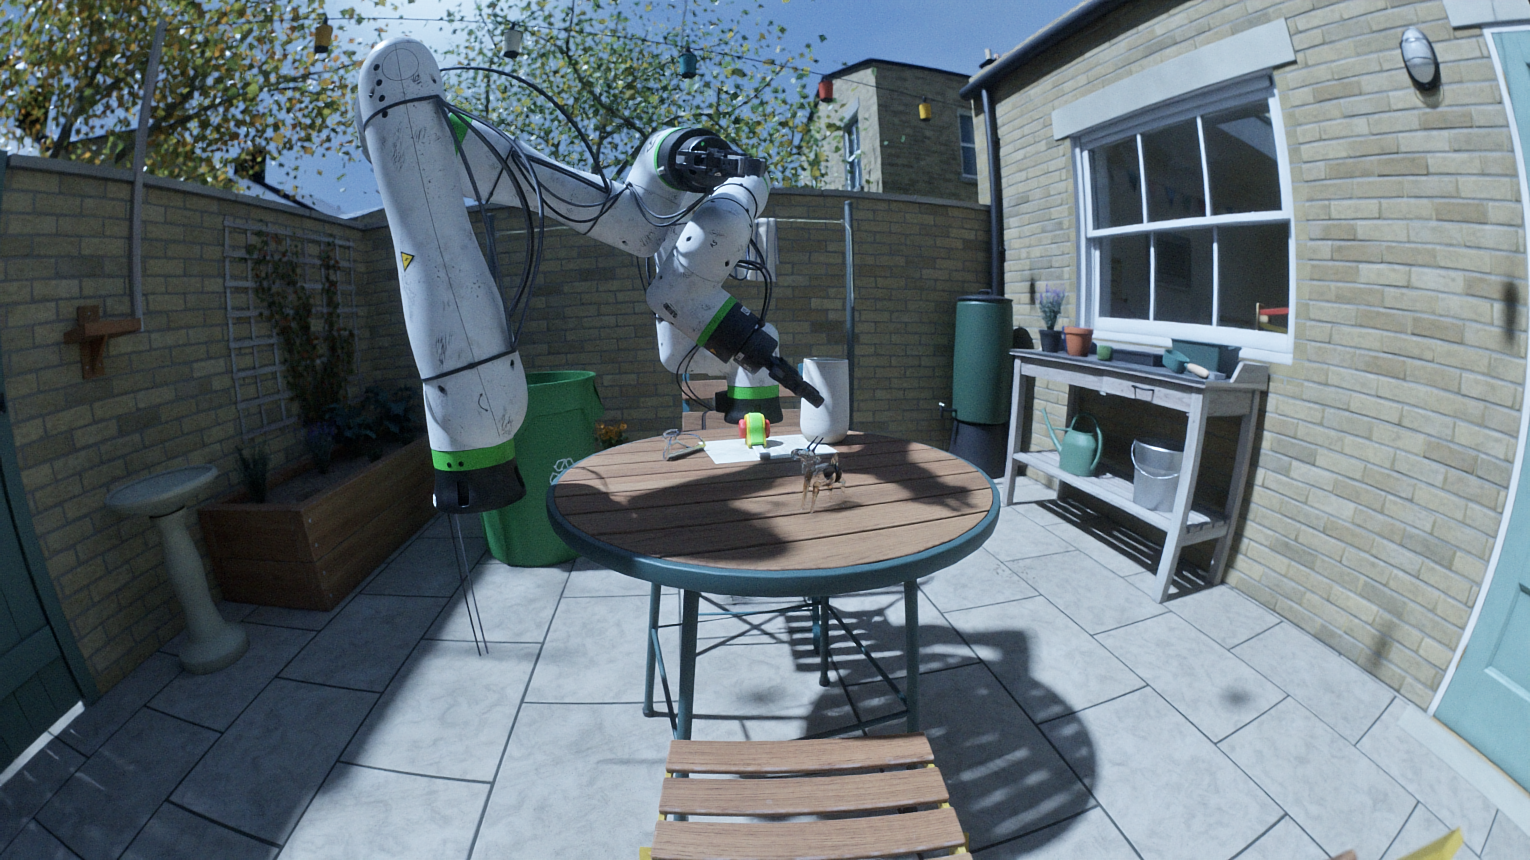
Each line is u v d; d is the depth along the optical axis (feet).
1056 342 7.430
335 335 8.662
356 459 8.208
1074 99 6.902
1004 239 10.151
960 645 4.888
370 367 10.149
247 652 4.420
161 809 2.087
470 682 4.525
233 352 5.861
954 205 10.166
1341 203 2.640
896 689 3.002
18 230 1.860
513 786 3.322
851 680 4.542
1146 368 5.282
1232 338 5.035
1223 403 4.363
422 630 5.348
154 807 2.070
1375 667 2.351
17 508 2.163
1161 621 4.590
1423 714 1.482
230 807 2.432
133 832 1.742
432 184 1.583
